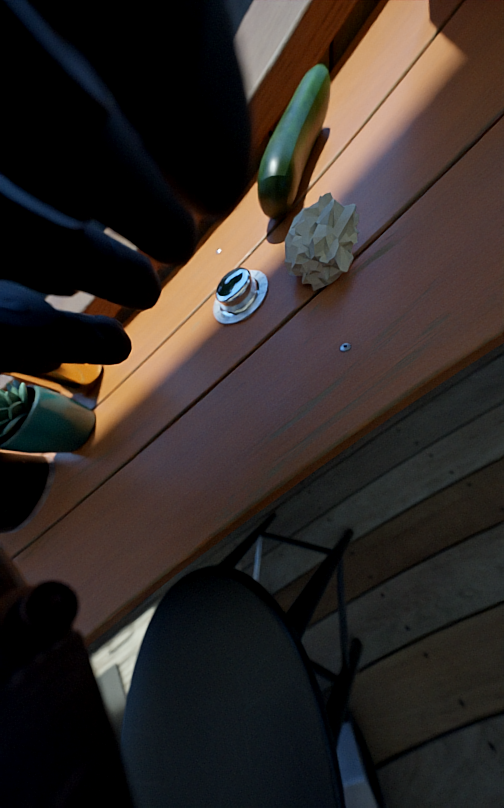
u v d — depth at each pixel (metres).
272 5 0.309
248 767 0.287
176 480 0.207
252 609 0.328
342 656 0.631
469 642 0.714
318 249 0.177
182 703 0.337
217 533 0.172
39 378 0.291
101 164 0.058
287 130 0.231
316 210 0.177
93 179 0.059
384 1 0.293
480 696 0.686
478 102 0.195
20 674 0.056
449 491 0.824
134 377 0.301
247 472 0.176
